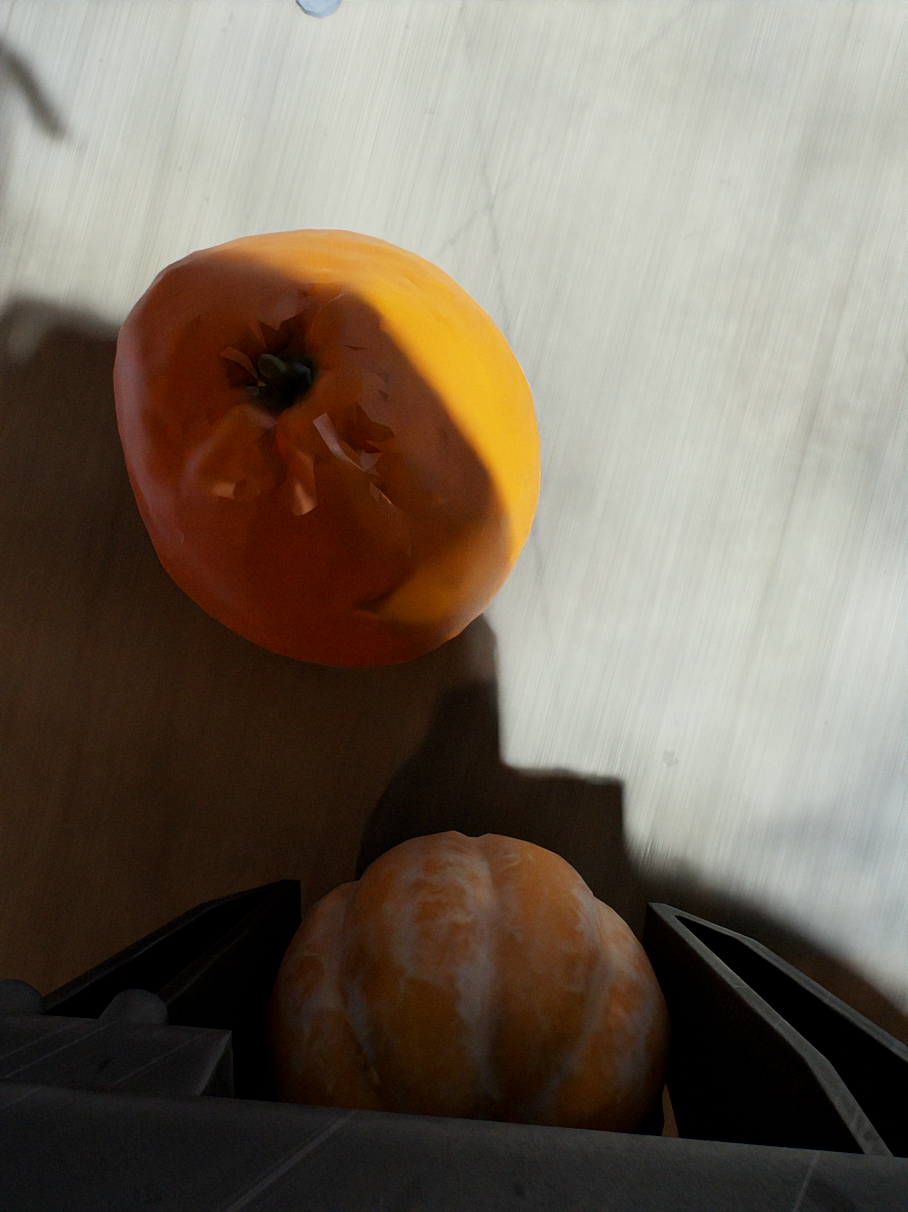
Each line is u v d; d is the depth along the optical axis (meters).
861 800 0.097
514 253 0.095
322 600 0.051
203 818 0.093
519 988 0.057
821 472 0.096
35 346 0.092
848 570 0.097
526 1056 0.055
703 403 0.096
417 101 0.094
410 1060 0.054
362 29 0.094
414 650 0.063
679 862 0.096
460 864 0.069
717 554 0.096
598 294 0.095
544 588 0.095
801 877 0.097
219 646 0.093
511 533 0.060
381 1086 0.055
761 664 0.096
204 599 0.056
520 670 0.095
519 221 0.095
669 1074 0.070
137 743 0.093
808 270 0.096
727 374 0.096
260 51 0.093
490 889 0.066
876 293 0.097
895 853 0.097
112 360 0.093
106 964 0.061
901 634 0.097
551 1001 0.057
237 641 0.094
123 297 0.093
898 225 0.097
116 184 0.093
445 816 0.095
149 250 0.093
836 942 0.097
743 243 0.096
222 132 0.093
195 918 0.069
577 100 0.095
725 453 0.096
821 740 0.097
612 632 0.095
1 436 0.092
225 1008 0.058
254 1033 0.067
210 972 0.055
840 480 0.097
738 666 0.096
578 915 0.065
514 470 0.057
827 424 0.096
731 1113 0.054
